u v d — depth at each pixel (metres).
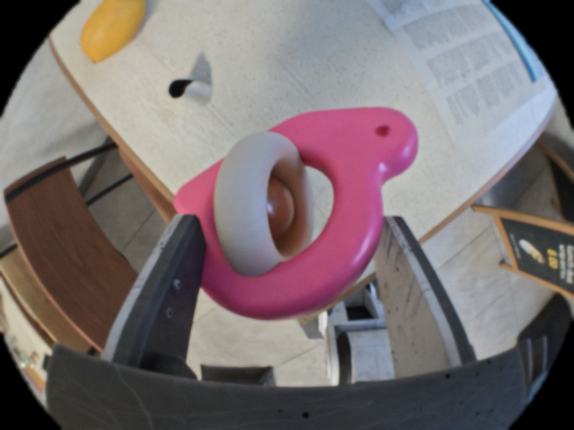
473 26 0.185
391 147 0.086
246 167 0.077
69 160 0.416
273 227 0.098
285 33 0.218
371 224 0.078
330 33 0.215
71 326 0.439
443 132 0.245
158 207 0.621
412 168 0.263
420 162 0.260
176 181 0.283
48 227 0.353
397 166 0.088
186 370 0.055
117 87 0.241
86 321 0.358
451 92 0.226
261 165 0.079
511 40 0.174
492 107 0.224
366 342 0.526
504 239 0.939
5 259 0.353
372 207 0.080
